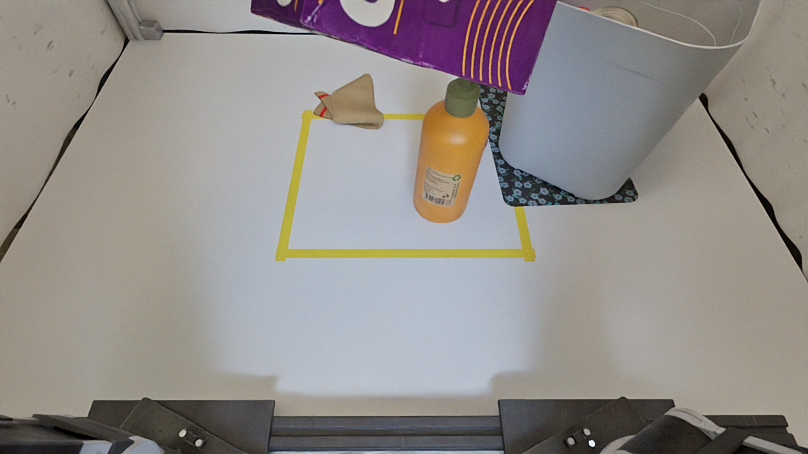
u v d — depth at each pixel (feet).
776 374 1.675
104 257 1.903
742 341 1.746
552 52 1.622
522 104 1.897
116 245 1.938
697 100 2.574
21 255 1.900
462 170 1.719
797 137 1.973
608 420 1.412
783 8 2.069
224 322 1.748
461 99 1.509
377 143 2.324
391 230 2.013
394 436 1.436
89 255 1.907
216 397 1.587
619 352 1.711
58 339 1.695
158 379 1.618
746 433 0.882
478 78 1.029
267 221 2.027
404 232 2.008
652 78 1.485
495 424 1.462
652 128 1.662
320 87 2.572
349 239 1.980
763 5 2.177
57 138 2.239
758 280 1.904
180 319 1.751
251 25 2.861
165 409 1.404
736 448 0.865
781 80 2.077
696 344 1.735
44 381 1.606
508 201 2.107
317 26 0.721
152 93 2.512
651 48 1.414
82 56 2.415
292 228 2.008
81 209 2.044
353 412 1.568
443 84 2.610
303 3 0.696
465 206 2.017
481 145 1.648
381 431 1.459
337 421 1.458
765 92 2.163
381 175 2.199
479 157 1.721
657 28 2.041
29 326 1.722
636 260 1.948
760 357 1.711
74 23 2.352
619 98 1.605
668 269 1.926
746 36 1.406
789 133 2.009
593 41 1.504
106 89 2.524
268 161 2.236
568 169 2.010
